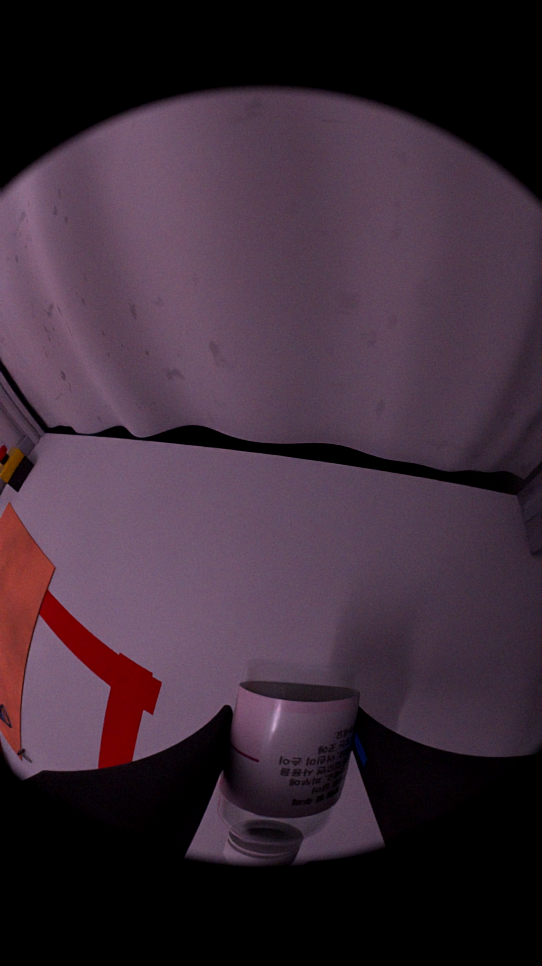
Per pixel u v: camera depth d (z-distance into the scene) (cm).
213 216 6.8
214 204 6.1
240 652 12.4
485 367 9.6
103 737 6.1
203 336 15.1
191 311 13.5
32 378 22.9
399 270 7.8
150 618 14.0
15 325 11.9
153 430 26.1
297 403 18.9
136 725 7.9
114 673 10.7
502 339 7.2
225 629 13.5
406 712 7.5
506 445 14.1
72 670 10.0
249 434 23.1
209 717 9.2
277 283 10.7
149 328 16.1
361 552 15.8
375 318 11.2
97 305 12.5
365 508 18.0
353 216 6.0
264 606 14.3
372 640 11.8
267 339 14.2
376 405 16.7
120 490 21.9
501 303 5.5
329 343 14.0
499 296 5.2
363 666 10.7
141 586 15.6
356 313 11.5
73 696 8.2
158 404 23.5
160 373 20.4
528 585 9.6
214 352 16.1
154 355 18.6
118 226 7.1
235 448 151.6
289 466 21.4
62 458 27.5
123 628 13.3
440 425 15.4
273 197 5.7
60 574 16.1
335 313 12.0
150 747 6.6
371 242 7.1
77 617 13.5
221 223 7.3
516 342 6.6
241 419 21.6
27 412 28.7
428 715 6.6
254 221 7.1
